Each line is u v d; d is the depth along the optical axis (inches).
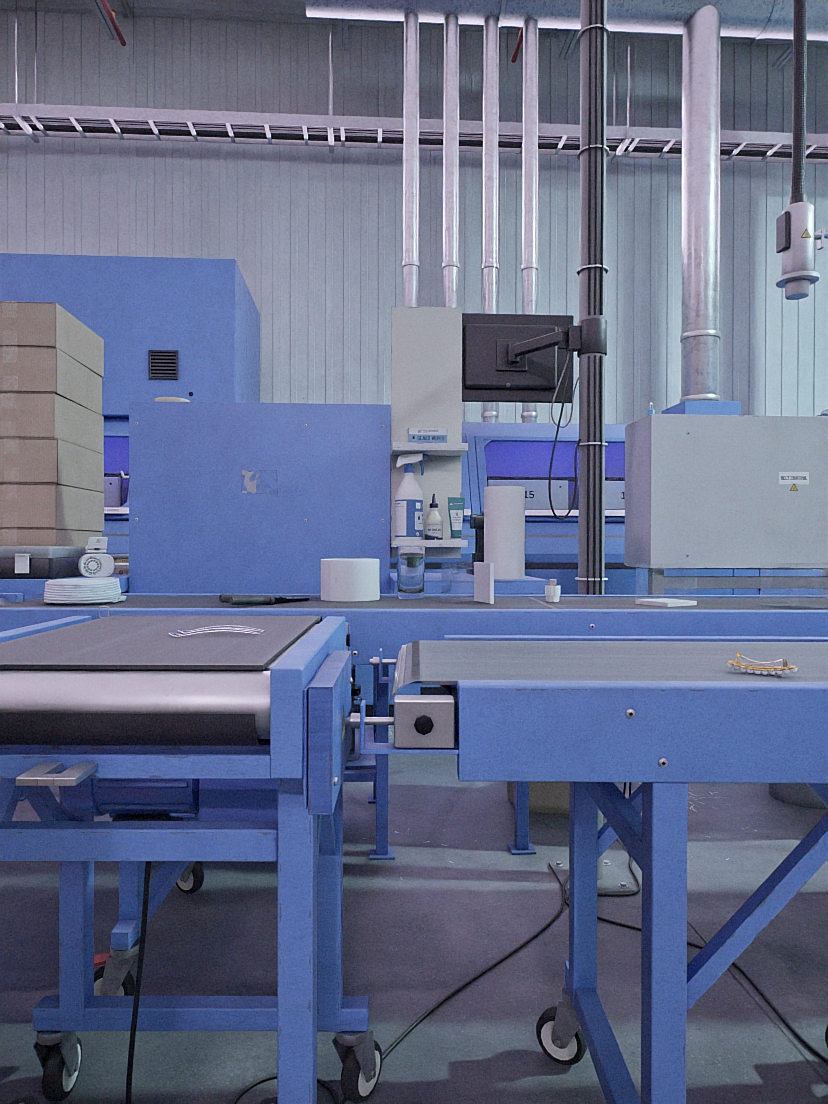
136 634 43.83
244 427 91.98
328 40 252.96
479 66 256.62
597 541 86.07
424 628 62.84
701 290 194.97
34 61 247.38
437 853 94.78
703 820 106.30
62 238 247.98
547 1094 53.39
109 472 182.54
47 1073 51.48
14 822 36.78
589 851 53.62
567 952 71.92
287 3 243.82
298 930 35.66
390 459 93.16
